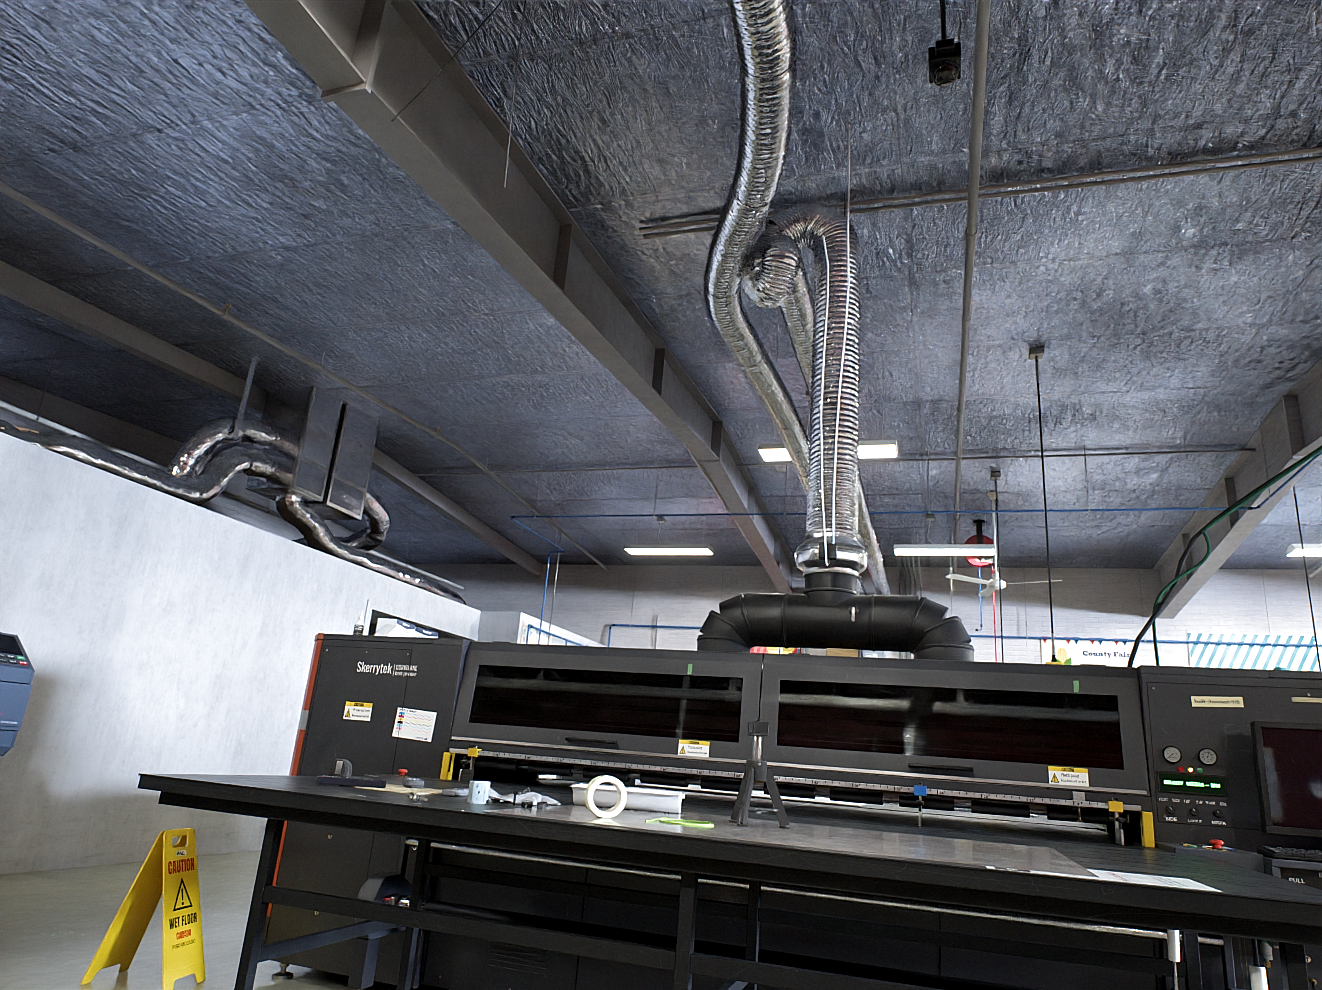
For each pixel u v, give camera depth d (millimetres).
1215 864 2258
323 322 6979
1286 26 3486
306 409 8422
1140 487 9307
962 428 8036
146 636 6517
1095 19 3522
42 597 5754
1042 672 3201
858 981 1802
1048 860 1974
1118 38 3612
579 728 4472
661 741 3522
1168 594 3991
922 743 3958
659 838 1894
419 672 3964
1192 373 6919
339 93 3354
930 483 9777
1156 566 11674
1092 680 3136
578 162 4695
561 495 11374
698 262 5680
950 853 1962
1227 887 1667
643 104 4207
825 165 4590
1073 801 2952
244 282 6354
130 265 6188
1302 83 3785
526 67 4004
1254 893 1590
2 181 5194
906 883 1769
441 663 3943
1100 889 1615
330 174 4940
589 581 14389
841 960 3100
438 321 6831
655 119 4310
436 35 3817
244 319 7010
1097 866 1929
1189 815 2888
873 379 7463
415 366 7813
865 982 1798
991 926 2990
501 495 11608
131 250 5966
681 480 10444
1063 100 3995
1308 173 4387
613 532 12669
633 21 3693
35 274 6415
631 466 10178
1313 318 5890
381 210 5285
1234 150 4254
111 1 3738
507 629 11101
